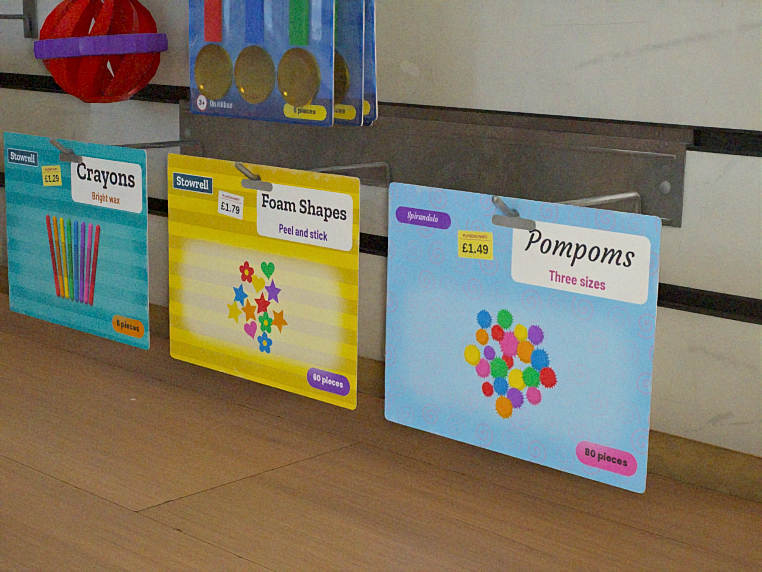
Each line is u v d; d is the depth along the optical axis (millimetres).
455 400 805
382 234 1011
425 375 819
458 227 786
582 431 744
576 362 741
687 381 848
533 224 914
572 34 872
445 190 789
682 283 841
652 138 849
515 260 760
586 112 873
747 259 809
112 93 1109
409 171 981
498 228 765
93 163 1024
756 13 784
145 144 1092
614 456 732
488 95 926
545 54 889
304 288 882
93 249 1039
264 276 908
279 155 1074
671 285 846
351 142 1018
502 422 782
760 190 797
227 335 943
